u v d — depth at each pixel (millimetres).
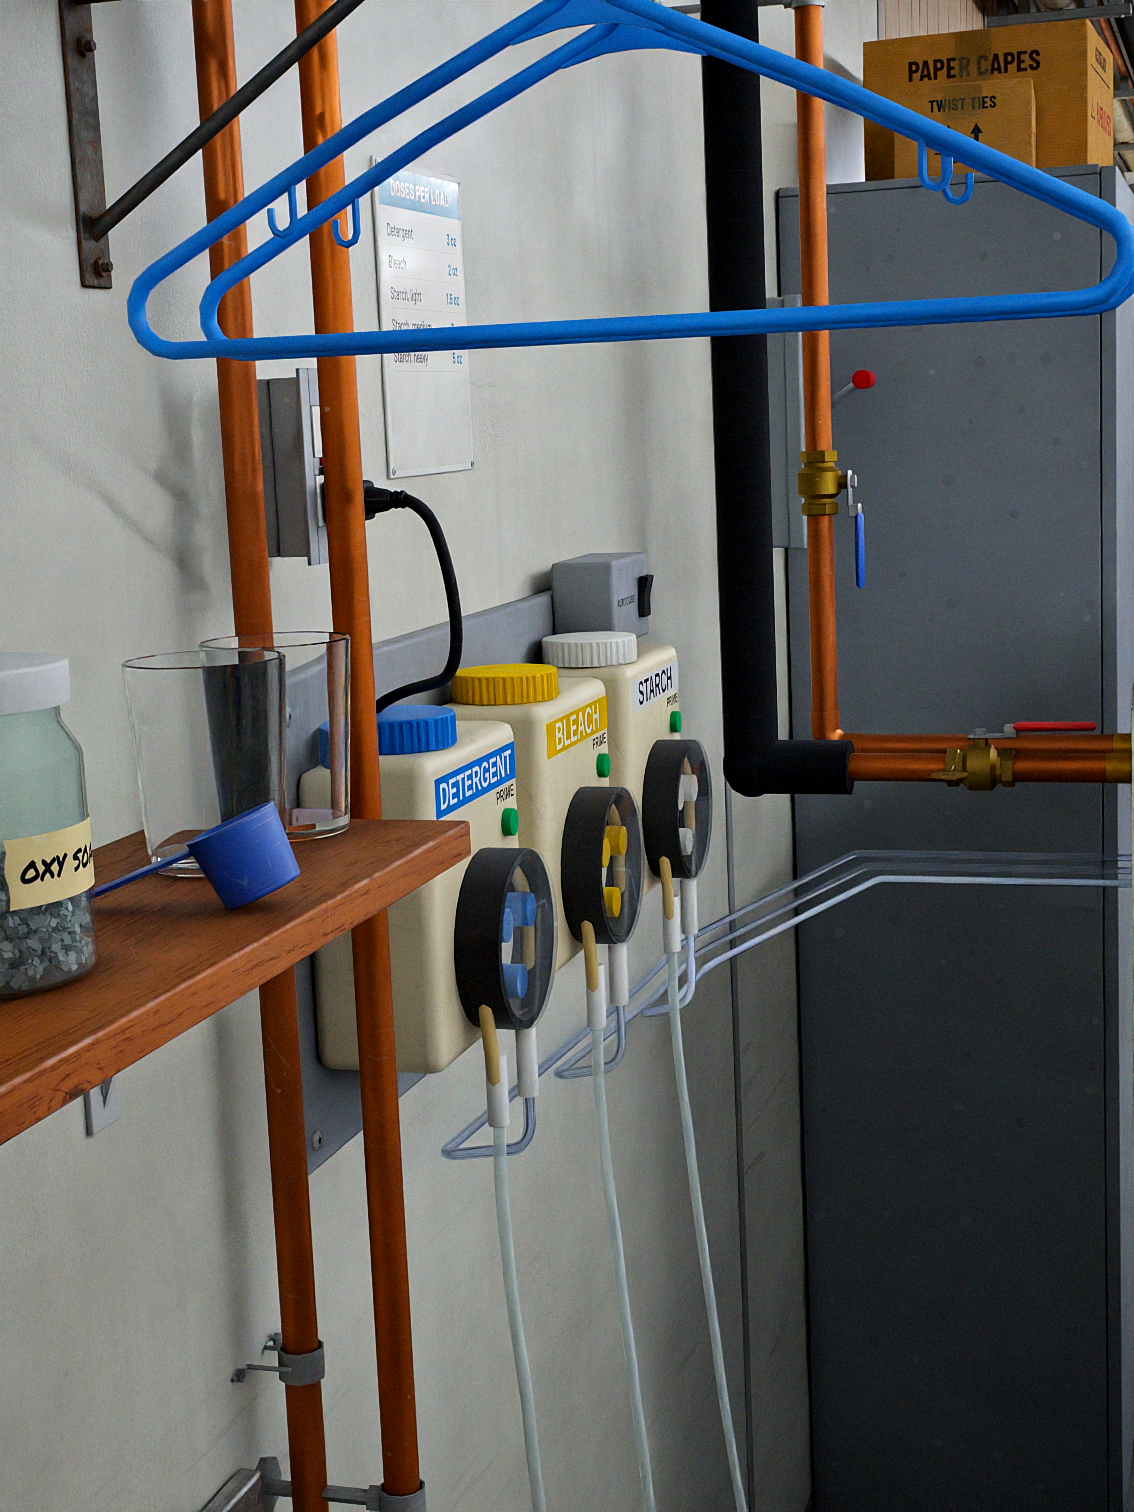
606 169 2001
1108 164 3230
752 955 2615
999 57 2974
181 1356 1207
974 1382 2889
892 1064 2851
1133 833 1866
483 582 1682
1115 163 9497
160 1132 1182
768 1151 2708
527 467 1784
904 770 2077
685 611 2293
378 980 1225
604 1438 2012
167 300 1186
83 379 1101
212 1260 1243
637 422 2108
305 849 1083
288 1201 1261
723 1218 2473
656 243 2173
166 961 869
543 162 1821
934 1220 2869
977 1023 2810
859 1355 2929
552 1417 1860
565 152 1880
